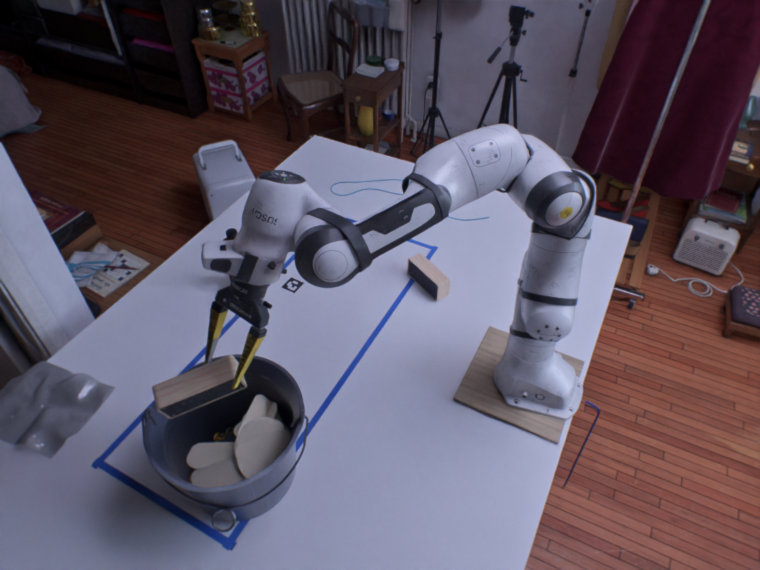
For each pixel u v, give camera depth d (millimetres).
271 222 871
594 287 1732
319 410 1413
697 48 1988
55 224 2104
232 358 1028
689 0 1904
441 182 876
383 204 2031
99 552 1167
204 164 2923
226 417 1340
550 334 1150
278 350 1549
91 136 3859
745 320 2487
